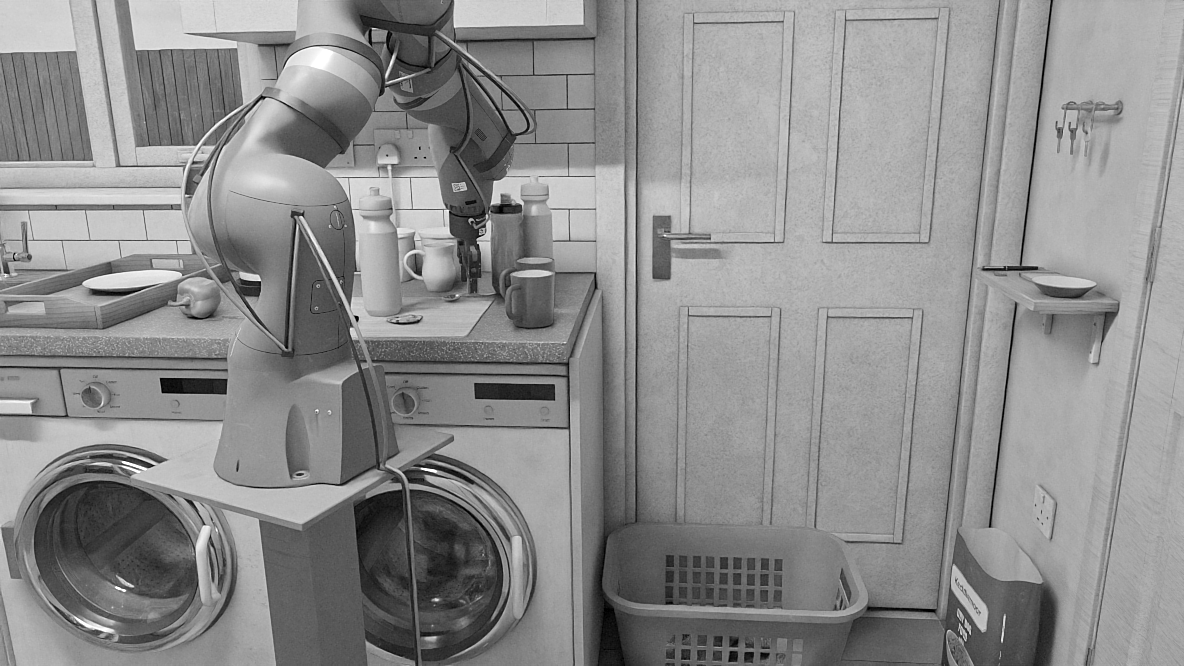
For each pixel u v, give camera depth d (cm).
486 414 158.7
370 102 125.8
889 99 194.0
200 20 168.5
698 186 202.7
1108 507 156.0
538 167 201.0
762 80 195.4
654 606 181.9
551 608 168.3
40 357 164.3
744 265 206.4
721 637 197.9
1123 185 153.4
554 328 156.3
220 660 178.5
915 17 188.6
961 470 211.7
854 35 191.2
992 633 175.9
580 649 166.6
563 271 206.8
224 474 120.2
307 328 116.7
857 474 217.3
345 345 123.8
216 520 167.9
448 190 166.0
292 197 111.5
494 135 157.4
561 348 147.6
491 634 165.5
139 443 167.2
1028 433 192.1
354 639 137.4
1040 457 185.9
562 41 193.4
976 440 207.6
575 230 204.0
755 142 199.0
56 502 168.9
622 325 208.2
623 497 219.7
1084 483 166.4
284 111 119.5
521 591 158.1
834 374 211.3
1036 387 188.2
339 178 206.0
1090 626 162.2
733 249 205.7
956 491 213.2
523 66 195.5
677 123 199.5
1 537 175.6
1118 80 155.5
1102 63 161.3
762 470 219.4
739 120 198.0
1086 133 156.3
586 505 169.9
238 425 119.3
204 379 162.0
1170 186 139.5
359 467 121.1
